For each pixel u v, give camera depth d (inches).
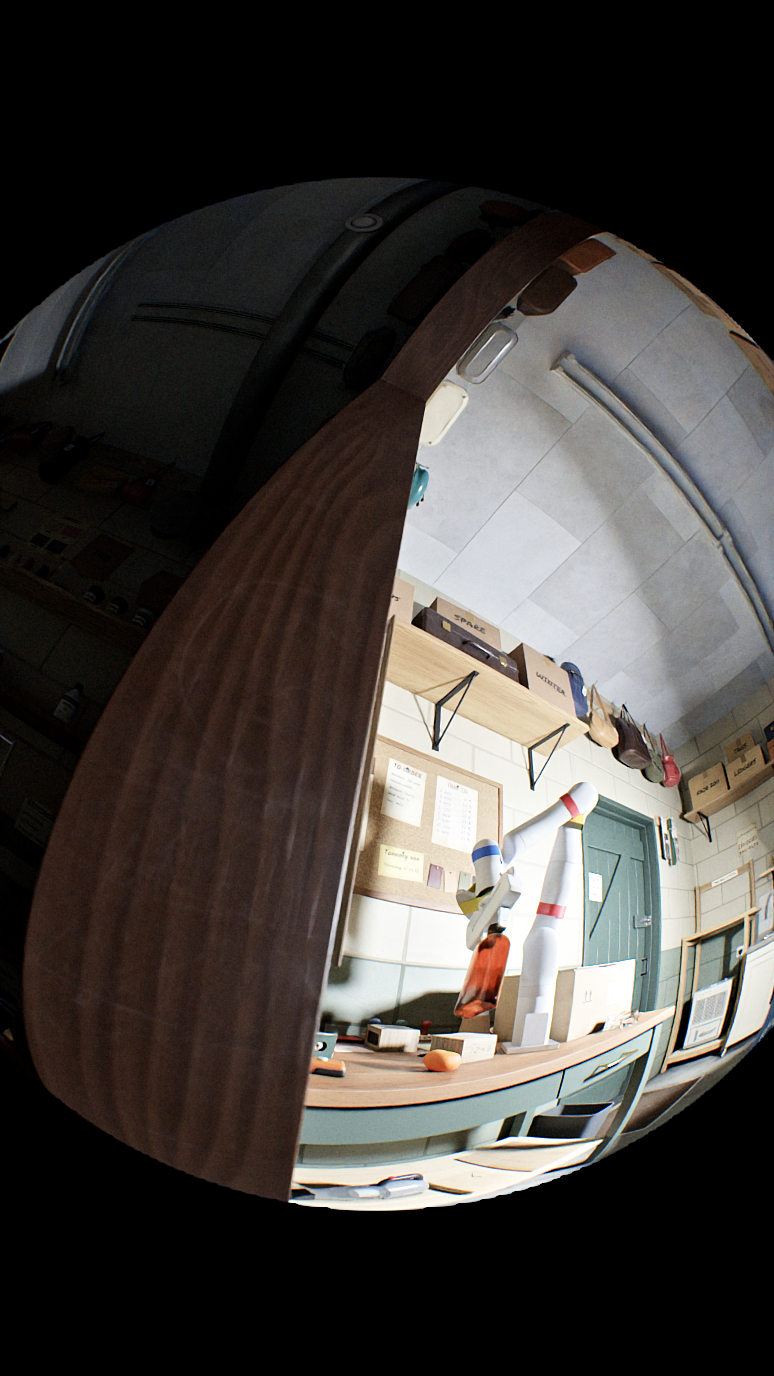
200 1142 2.15
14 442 42.60
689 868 88.07
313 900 6.16
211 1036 4.00
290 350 43.68
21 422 49.61
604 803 78.84
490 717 68.38
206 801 6.18
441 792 58.01
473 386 52.14
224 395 56.13
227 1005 4.47
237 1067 3.81
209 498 64.44
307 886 6.25
